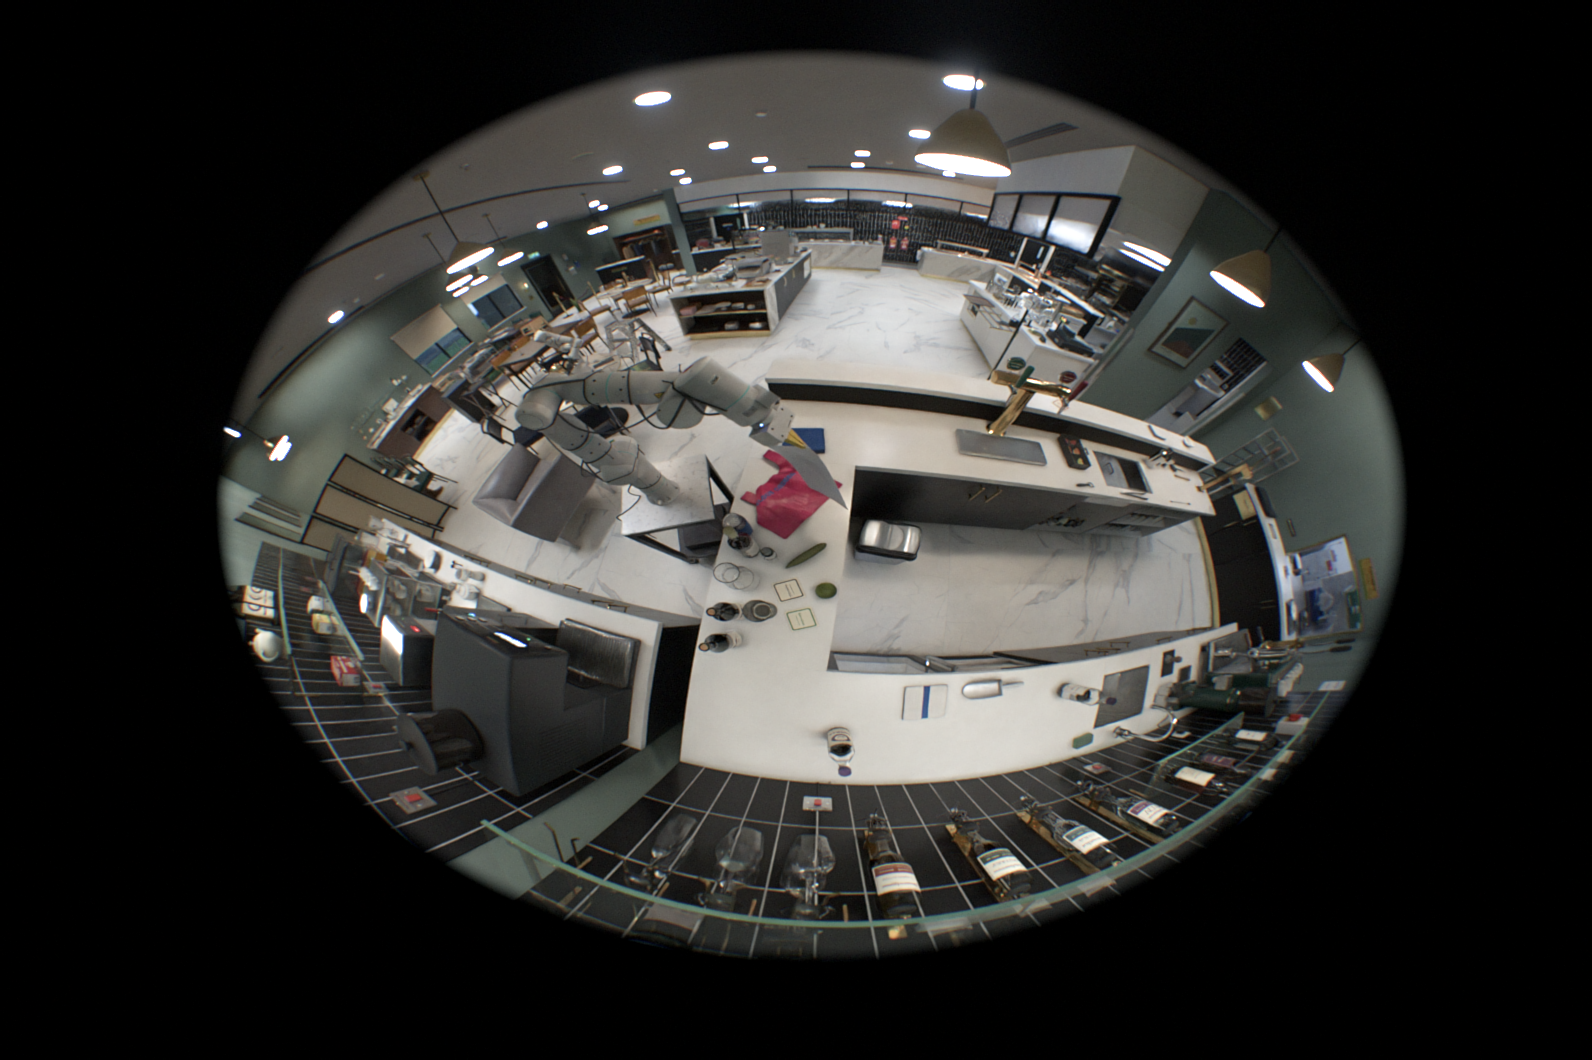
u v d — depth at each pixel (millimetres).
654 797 409
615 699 689
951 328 3604
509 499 1601
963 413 1406
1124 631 1546
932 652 1645
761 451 1326
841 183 2819
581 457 745
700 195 3070
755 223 4883
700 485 1290
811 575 1056
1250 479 1335
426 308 1772
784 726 777
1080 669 796
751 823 366
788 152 1287
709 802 445
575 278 4854
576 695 585
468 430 2948
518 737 294
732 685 856
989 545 1989
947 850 214
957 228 4339
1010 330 2198
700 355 3227
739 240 5561
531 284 3742
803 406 1465
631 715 768
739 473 2320
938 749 698
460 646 366
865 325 3549
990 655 1473
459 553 1429
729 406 570
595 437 735
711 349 3289
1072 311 2562
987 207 2784
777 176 2656
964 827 273
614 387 568
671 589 1880
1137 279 1787
